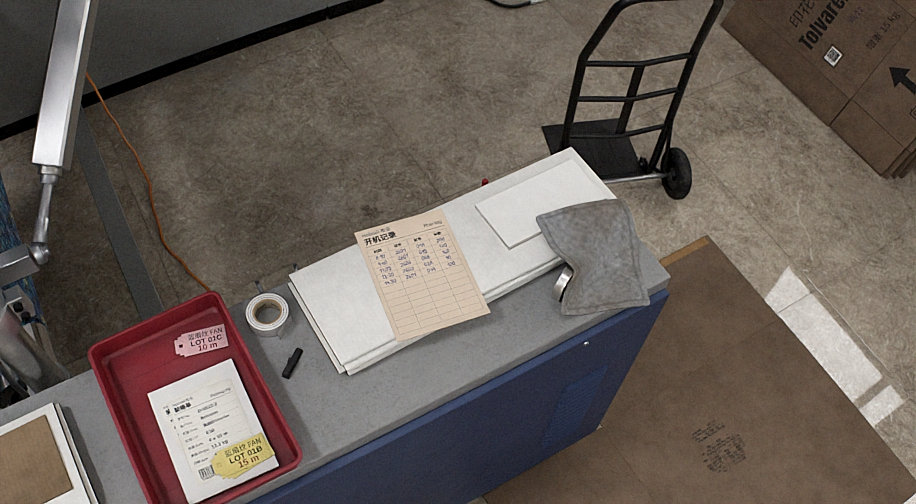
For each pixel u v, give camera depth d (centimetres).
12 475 103.0
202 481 106.9
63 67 106.4
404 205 232.7
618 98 209.0
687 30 283.4
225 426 111.5
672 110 219.4
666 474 191.4
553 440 168.2
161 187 232.1
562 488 188.5
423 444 125.6
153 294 194.0
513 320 124.8
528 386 130.6
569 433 171.4
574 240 128.1
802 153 253.2
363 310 119.8
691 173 227.6
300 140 244.5
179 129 244.9
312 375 117.9
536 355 125.1
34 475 103.2
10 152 237.0
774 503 188.1
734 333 214.2
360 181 236.8
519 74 265.1
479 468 156.9
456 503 171.1
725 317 216.9
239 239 223.4
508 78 263.8
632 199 238.4
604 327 128.6
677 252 228.0
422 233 127.9
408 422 118.1
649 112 258.9
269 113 250.1
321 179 236.5
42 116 105.5
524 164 243.6
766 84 270.3
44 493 102.0
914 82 233.6
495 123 252.3
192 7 239.4
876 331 217.2
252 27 258.5
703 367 208.1
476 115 253.7
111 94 250.3
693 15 288.5
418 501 152.6
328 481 116.0
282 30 268.9
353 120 250.0
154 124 245.6
